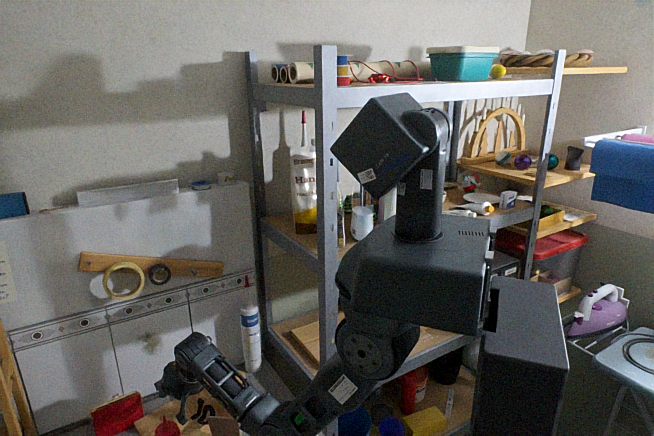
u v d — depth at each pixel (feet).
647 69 4.701
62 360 3.535
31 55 3.070
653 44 4.614
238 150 4.084
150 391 4.032
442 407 5.324
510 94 3.860
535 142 5.959
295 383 5.298
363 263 1.705
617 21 4.858
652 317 5.114
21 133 3.164
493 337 1.691
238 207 4.024
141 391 3.984
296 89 3.146
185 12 3.519
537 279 5.725
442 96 3.429
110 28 3.277
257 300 4.392
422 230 1.812
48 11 3.053
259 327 4.498
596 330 4.898
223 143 3.988
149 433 3.612
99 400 3.795
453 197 4.899
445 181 5.581
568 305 5.990
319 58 2.796
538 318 1.814
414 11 4.715
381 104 1.642
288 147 4.356
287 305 4.901
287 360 4.318
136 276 3.697
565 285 5.603
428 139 1.655
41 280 3.317
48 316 3.414
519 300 1.954
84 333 3.569
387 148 1.663
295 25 4.043
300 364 4.099
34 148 3.231
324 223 3.145
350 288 1.892
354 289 1.774
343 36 4.341
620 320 5.046
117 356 3.771
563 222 5.139
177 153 3.793
